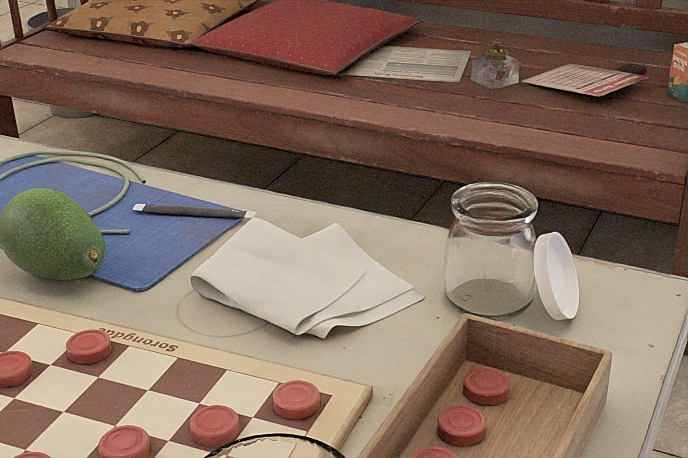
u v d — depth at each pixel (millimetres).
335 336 770
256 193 974
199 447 650
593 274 839
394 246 884
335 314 777
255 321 789
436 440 660
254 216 935
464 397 697
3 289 835
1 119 2495
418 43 2438
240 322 788
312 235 871
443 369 691
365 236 900
